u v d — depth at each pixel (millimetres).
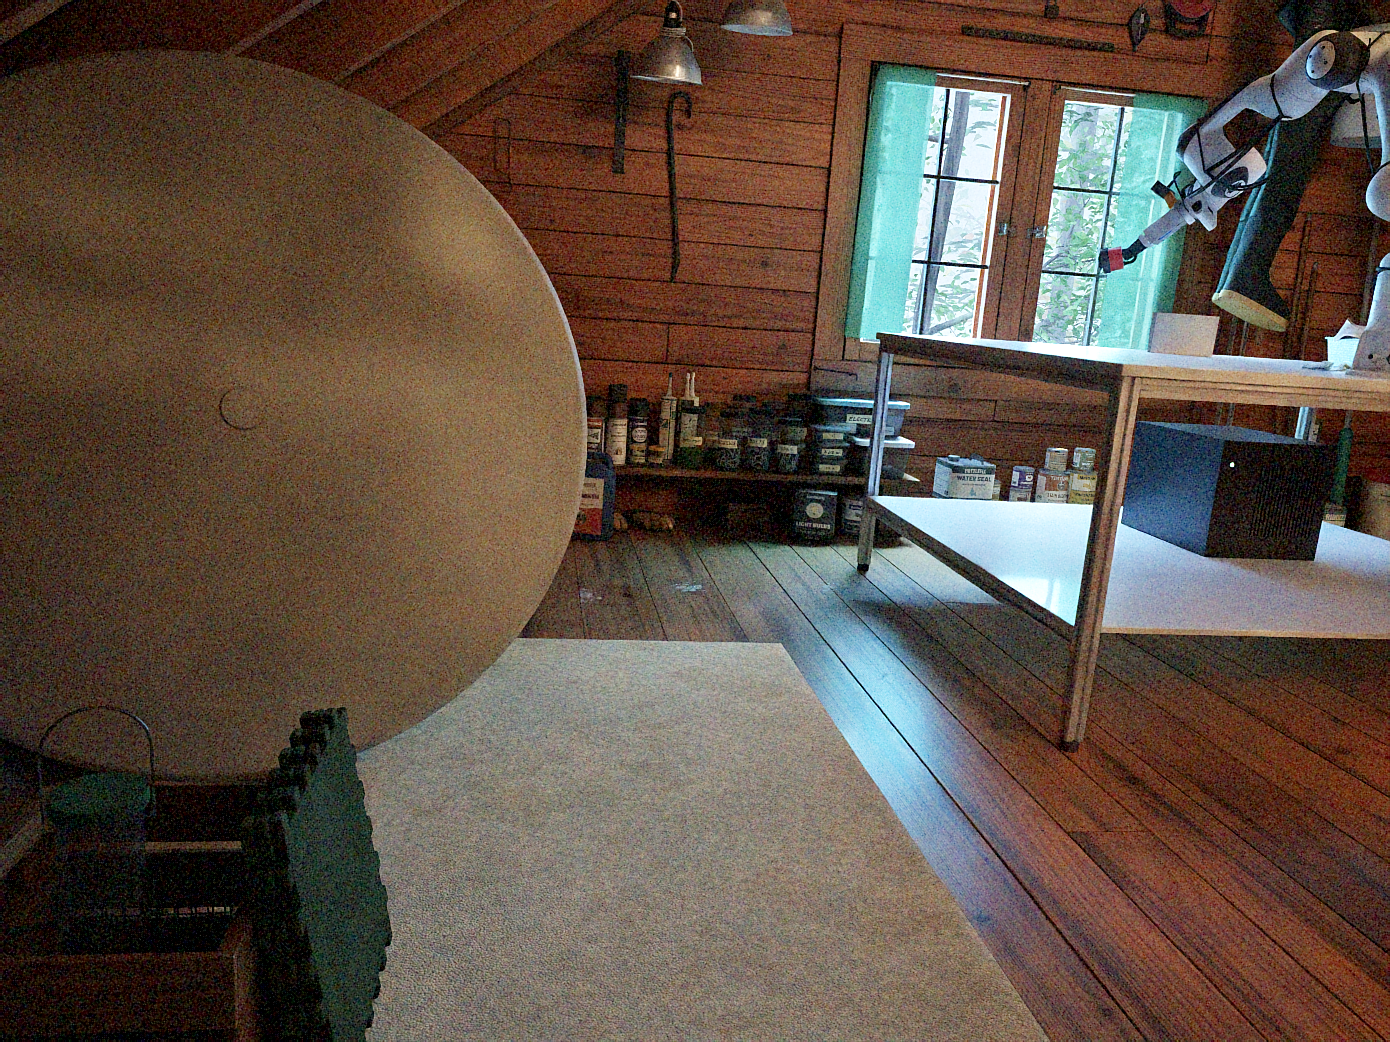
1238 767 1858
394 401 1667
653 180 3423
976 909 1352
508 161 3346
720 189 3460
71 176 1490
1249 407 3910
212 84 1586
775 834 1495
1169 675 2330
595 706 1911
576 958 1186
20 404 1439
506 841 1425
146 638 1483
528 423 1765
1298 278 3791
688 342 3557
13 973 787
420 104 2962
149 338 1518
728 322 3561
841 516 3775
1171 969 1254
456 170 1746
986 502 3047
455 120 3252
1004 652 2418
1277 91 2159
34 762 1564
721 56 3367
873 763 1767
